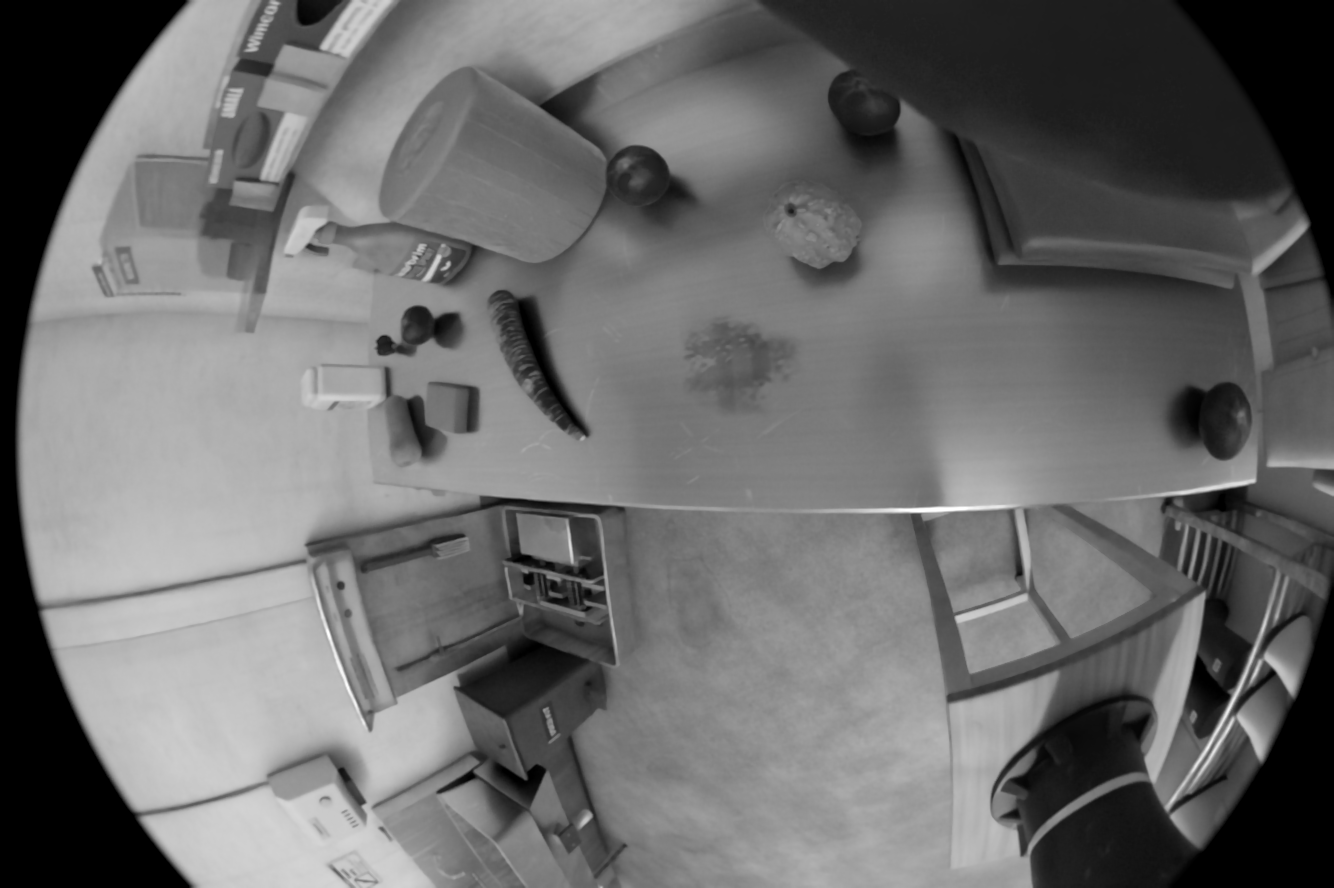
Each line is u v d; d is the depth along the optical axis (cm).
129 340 29.2
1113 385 19.2
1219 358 11.9
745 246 32.6
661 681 144.9
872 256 27.9
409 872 71.3
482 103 22.8
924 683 99.5
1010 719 22.6
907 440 27.9
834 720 113.4
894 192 26.3
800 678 118.9
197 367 53.5
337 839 48.3
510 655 153.5
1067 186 15.2
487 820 87.7
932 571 54.8
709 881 144.6
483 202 29.5
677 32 27.1
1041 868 9.1
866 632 108.7
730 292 33.6
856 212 28.0
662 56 30.3
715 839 139.8
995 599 89.9
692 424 36.1
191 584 47.1
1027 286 22.2
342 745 76.9
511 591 144.9
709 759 137.5
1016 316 23.0
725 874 139.0
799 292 30.9
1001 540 89.5
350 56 14.1
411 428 57.7
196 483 53.7
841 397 30.1
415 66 24.2
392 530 110.2
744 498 34.3
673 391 36.8
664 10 24.3
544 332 43.9
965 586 94.5
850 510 30.3
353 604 88.4
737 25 25.6
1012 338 23.4
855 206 28.0
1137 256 13.7
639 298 37.8
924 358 26.9
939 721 96.1
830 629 114.0
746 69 30.3
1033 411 23.0
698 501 36.3
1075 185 14.8
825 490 31.1
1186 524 48.1
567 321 42.2
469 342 50.9
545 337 43.8
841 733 112.2
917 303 26.7
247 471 69.8
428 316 52.2
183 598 43.3
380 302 67.3
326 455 94.6
